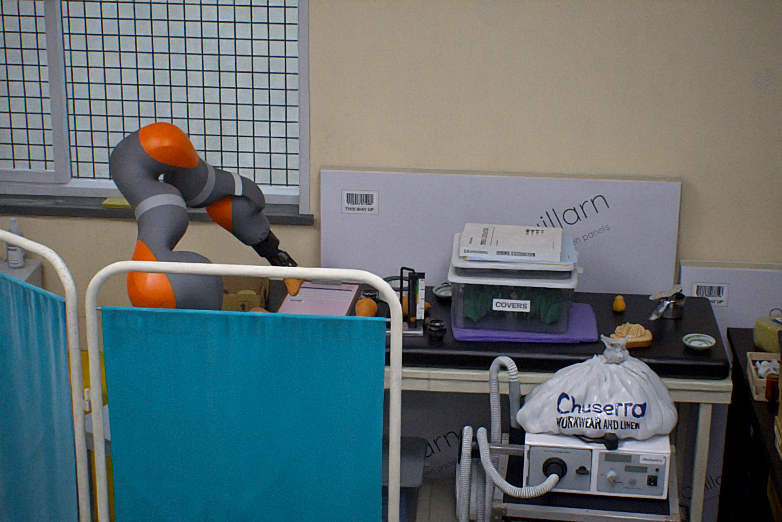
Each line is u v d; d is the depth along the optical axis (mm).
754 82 4837
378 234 4997
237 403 3151
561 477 3838
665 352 4522
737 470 5102
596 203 4913
